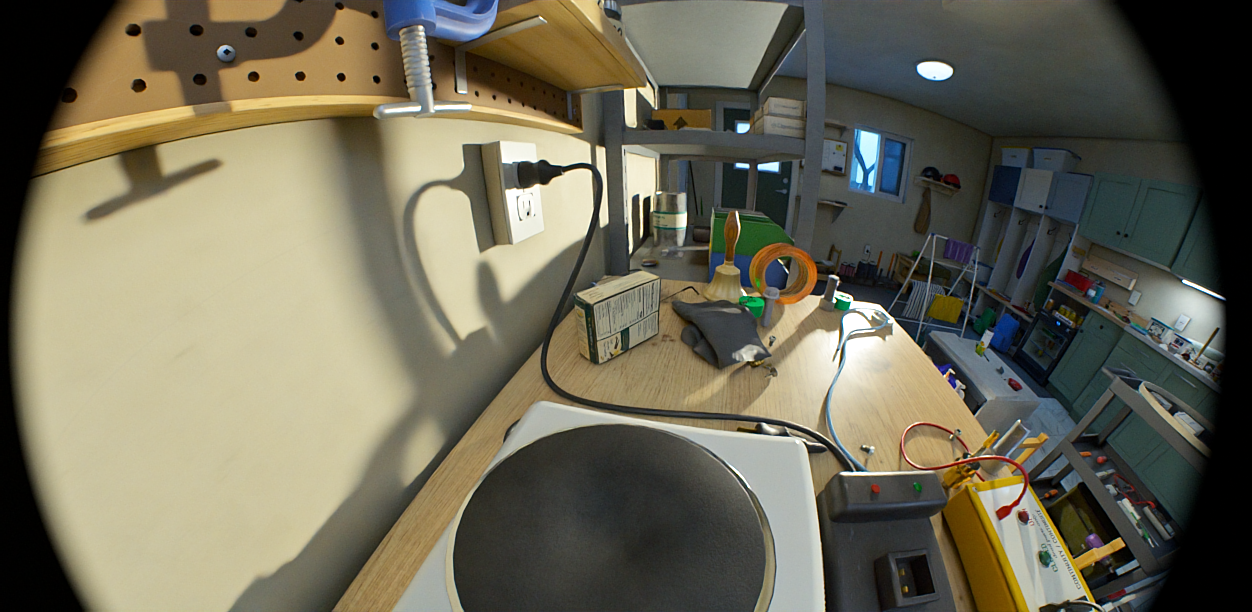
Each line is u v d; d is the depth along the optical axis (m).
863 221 2.811
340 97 0.087
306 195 0.105
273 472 0.092
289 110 0.067
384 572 0.129
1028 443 0.434
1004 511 0.077
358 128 0.122
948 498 0.138
